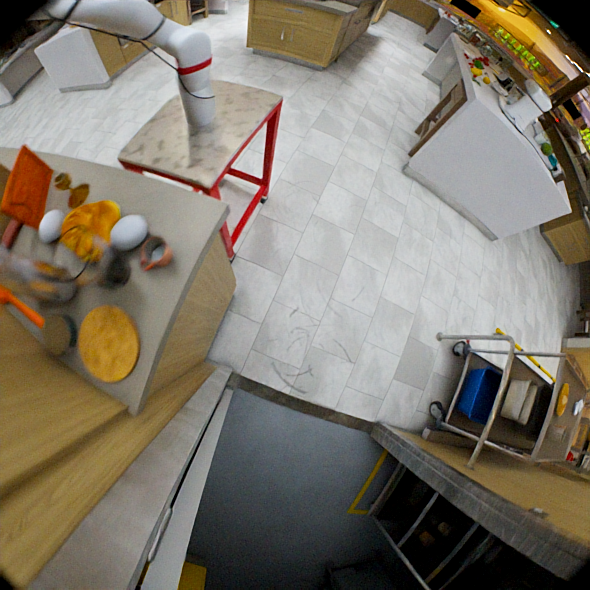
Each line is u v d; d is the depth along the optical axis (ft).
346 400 4.544
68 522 0.325
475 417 4.086
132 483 0.707
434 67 5.425
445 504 2.933
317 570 4.069
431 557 4.573
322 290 4.638
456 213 5.385
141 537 0.461
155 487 0.766
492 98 2.404
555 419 2.024
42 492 0.347
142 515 0.568
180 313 1.720
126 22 0.427
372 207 4.958
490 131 2.680
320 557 4.132
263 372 4.366
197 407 1.914
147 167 1.800
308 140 4.892
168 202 1.403
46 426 0.607
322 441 4.414
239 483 4.103
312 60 4.780
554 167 2.315
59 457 0.557
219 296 2.952
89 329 1.218
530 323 5.692
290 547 4.072
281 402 4.358
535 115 1.775
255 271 4.485
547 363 5.851
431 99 5.948
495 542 1.894
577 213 4.099
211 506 3.953
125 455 0.876
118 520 0.475
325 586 3.913
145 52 4.351
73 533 0.293
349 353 4.621
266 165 3.342
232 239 3.789
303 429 4.383
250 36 4.156
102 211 1.198
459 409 4.135
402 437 3.675
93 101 4.116
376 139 5.199
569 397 2.148
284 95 4.950
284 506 4.177
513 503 1.250
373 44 6.026
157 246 1.356
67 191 1.276
